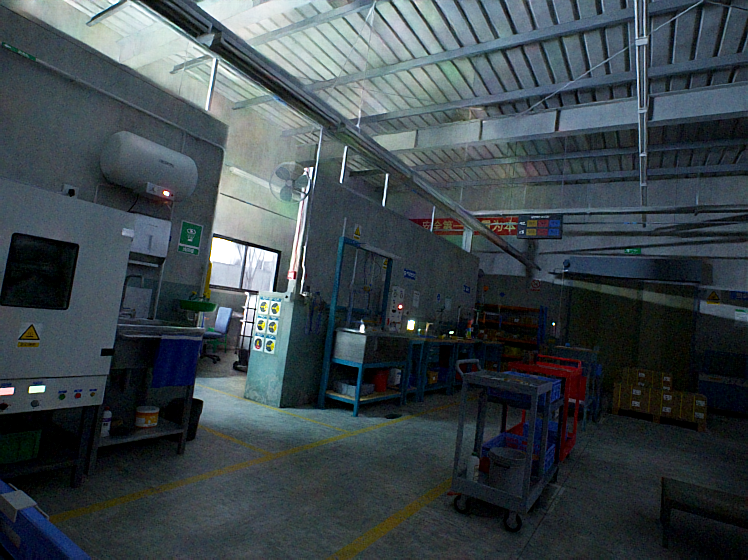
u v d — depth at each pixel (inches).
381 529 86.60
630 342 381.17
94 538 71.18
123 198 119.24
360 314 221.35
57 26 238.67
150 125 124.26
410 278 264.55
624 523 104.03
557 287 421.62
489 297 456.25
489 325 452.21
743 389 319.12
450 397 253.05
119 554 67.84
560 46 228.45
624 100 258.32
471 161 400.26
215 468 106.57
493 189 470.02
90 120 111.02
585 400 205.86
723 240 357.25
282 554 73.62
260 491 96.94
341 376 210.81
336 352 187.08
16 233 74.41
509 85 270.08
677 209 281.98
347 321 196.82
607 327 392.16
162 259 125.01
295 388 183.41
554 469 123.33
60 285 100.43
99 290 86.60
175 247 133.24
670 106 246.52
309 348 189.44
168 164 113.41
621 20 195.31
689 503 92.89
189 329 112.00
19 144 98.90
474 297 363.88
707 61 221.40
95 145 112.41
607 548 90.23
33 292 97.51
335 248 200.52
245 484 99.59
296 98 127.38
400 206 530.71
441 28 225.49
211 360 279.16
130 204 120.94
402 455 135.12
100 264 86.45
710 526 108.45
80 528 73.50
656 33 209.07
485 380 98.14
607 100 261.50
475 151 378.65
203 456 113.40
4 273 73.54
